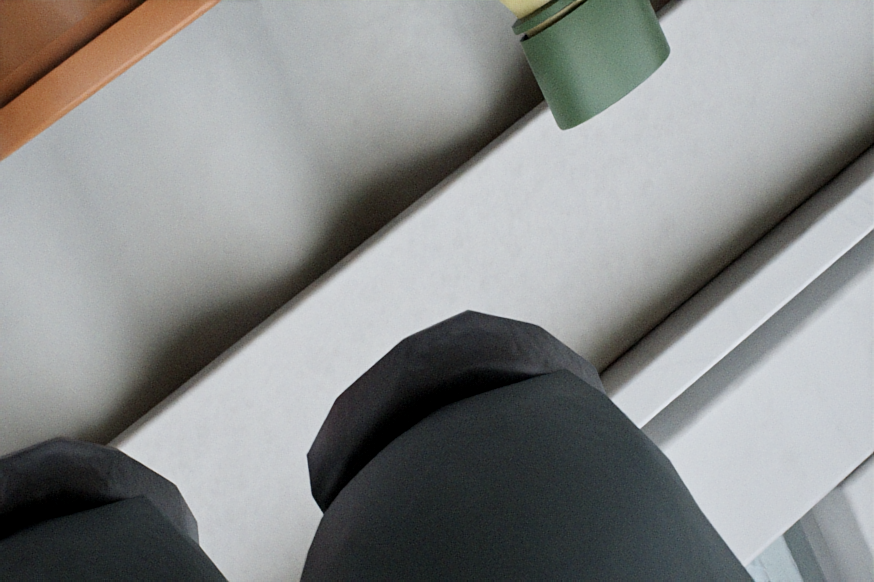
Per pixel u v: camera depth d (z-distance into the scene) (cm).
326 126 70.9
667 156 70.7
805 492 76.0
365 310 67.3
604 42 56.6
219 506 65.7
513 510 6.2
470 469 6.4
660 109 70.6
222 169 68.2
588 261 69.7
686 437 74.5
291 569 66.4
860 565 78.3
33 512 7.8
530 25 57.1
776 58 72.0
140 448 64.9
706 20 71.2
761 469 75.4
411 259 67.8
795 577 84.7
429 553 6.2
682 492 6.5
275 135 69.0
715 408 74.9
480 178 68.6
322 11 70.7
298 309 66.6
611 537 6.2
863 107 73.1
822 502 78.8
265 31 70.0
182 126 68.0
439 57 70.4
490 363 6.8
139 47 50.0
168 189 68.8
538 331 6.9
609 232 70.0
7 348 66.5
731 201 71.4
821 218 69.6
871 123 73.2
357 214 71.0
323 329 66.8
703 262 71.1
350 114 71.2
